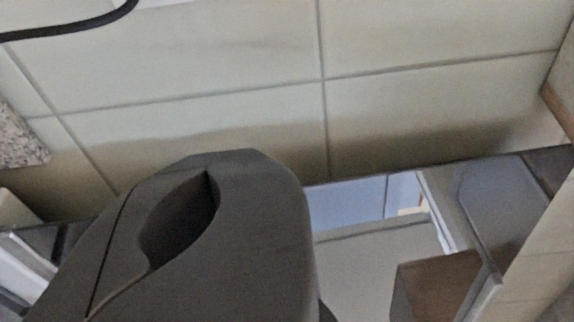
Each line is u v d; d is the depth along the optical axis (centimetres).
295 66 35.5
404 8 31.8
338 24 32.6
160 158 44.0
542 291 76.2
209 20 31.9
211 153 16.6
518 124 42.1
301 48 34.2
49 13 31.0
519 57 35.7
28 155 40.5
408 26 33.0
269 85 37.0
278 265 9.1
